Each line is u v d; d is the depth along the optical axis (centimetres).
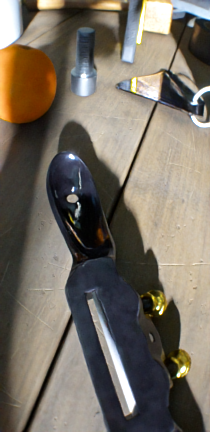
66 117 24.4
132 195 20.0
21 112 20.0
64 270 16.1
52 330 14.0
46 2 42.0
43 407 11.6
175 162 22.6
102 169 21.1
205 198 20.7
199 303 15.8
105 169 21.1
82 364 13.2
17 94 18.8
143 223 18.7
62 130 23.3
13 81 18.2
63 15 43.0
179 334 14.6
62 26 39.1
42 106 20.9
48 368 13.1
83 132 23.4
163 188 20.7
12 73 18.1
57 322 14.3
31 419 11.3
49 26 38.8
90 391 12.4
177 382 13.0
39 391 12.4
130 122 25.0
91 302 15.2
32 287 15.2
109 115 25.3
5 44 32.8
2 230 17.1
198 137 25.2
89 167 21.1
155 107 27.4
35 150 21.5
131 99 27.4
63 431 11.0
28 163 20.6
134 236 18.0
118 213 18.9
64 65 30.5
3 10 28.8
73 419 11.5
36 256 16.4
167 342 14.3
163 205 19.8
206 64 36.7
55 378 12.6
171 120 26.1
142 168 21.7
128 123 24.9
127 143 23.2
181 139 24.6
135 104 26.9
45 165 20.7
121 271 16.5
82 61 24.3
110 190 20.0
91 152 22.1
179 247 17.9
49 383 12.4
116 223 18.4
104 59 32.5
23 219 17.8
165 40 40.2
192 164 22.8
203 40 34.8
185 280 16.6
